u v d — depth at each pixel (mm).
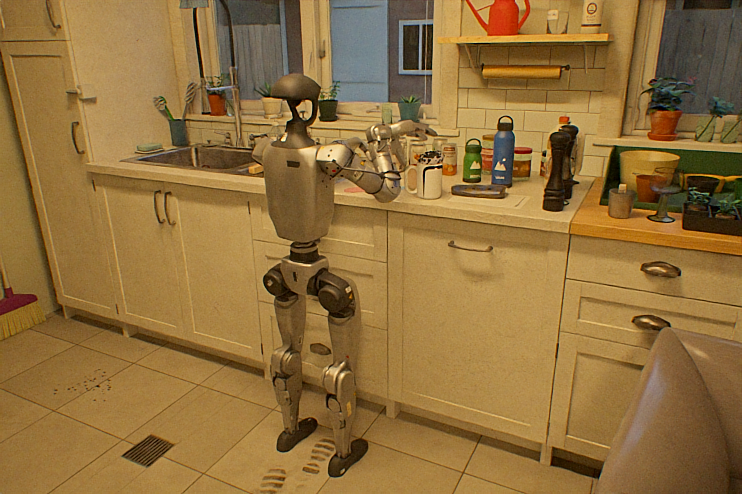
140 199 2481
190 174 2278
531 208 1747
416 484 1888
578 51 2031
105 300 2837
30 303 2973
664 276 1545
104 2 2497
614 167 2062
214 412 2275
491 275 1820
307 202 1616
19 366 2624
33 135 2687
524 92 2161
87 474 1954
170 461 2009
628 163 1873
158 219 2407
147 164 2473
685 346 1348
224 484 1900
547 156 1930
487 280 1832
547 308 1759
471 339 1929
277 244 2188
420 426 2173
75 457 2036
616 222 1601
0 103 2754
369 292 2066
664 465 977
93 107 2523
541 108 2151
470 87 2250
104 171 2476
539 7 2053
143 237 2551
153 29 2750
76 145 2503
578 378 1793
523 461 1985
